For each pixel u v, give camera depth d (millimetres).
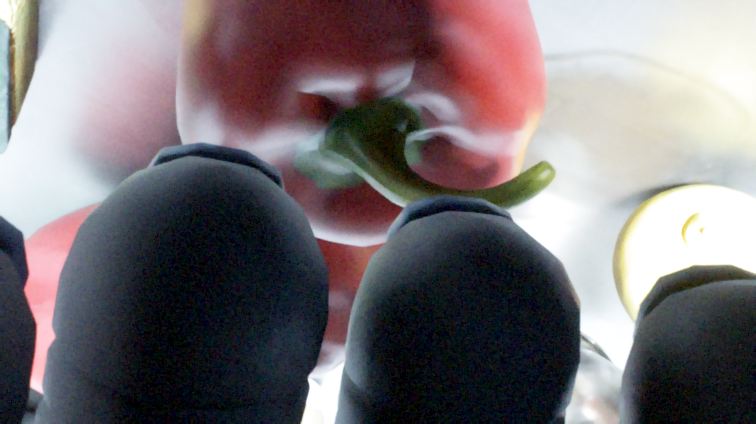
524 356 78
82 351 67
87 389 67
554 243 363
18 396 51
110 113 325
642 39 260
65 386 69
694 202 292
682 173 313
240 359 66
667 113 286
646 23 255
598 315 412
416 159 215
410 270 80
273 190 71
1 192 384
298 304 68
